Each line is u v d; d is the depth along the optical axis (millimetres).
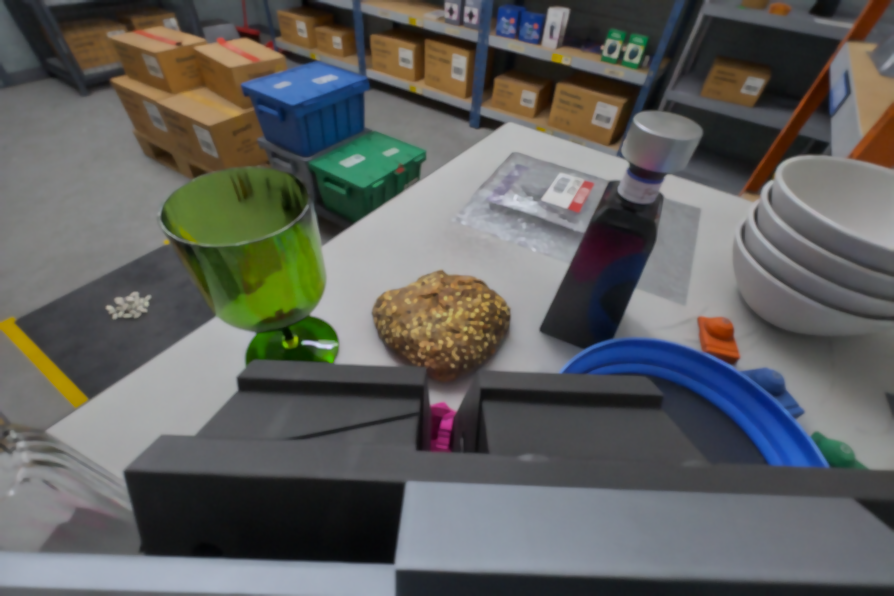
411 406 52
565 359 339
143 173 2104
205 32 3187
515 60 2732
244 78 1757
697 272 428
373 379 54
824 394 331
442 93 2738
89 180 2029
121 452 264
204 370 309
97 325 1418
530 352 341
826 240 295
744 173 2213
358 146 1724
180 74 1879
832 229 286
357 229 442
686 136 231
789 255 321
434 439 152
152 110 1905
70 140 2286
